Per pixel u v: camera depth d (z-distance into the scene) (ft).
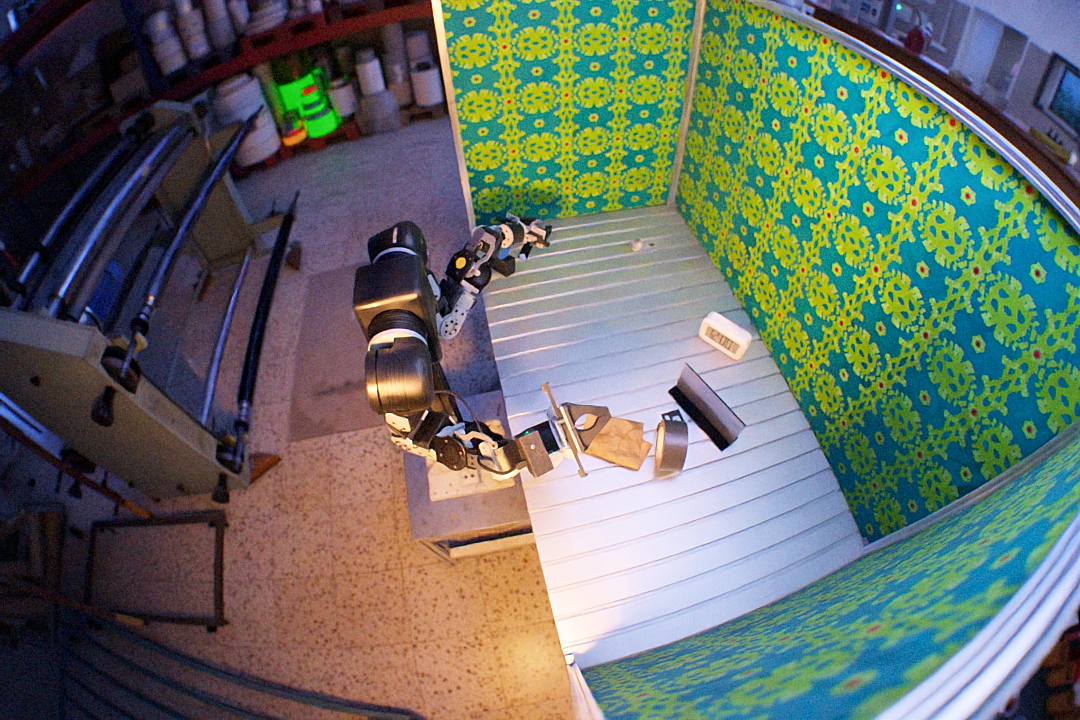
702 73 3.488
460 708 3.989
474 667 4.305
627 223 4.741
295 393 6.618
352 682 4.105
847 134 2.135
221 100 9.074
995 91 2.437
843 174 2.288
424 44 12.054
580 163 4.294
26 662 2.820
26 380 2.534
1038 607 0.235
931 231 1.728
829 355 2.849
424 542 3.950
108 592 4.270
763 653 1.095
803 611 1.549
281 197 10.361
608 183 4.568
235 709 3.241
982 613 0.415
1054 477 0.768
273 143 11.078
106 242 3.740
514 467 2.164
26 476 5.282
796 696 0.585
